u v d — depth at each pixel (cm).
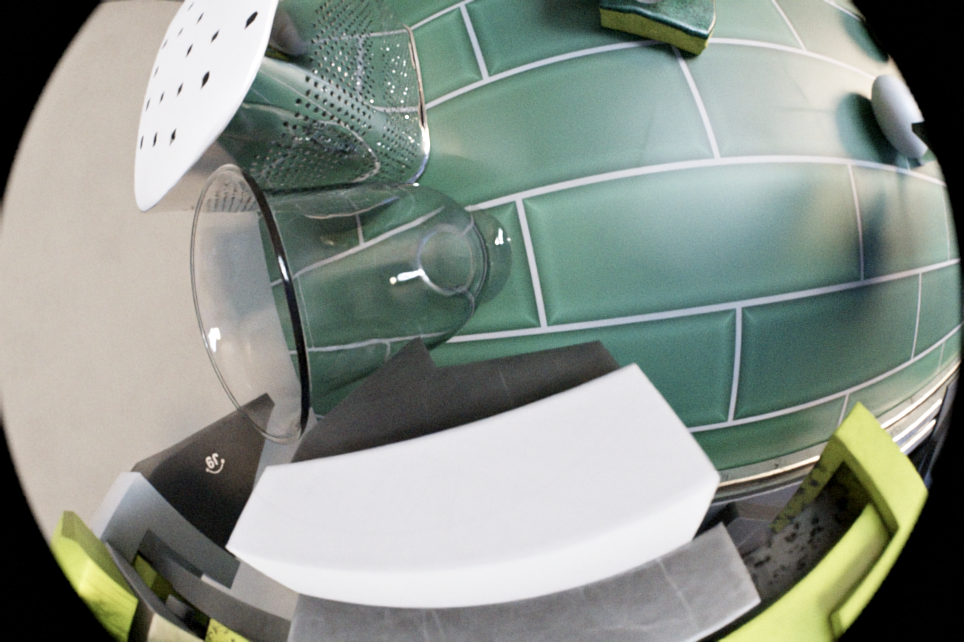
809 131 7.7
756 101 9.1
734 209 12.0
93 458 10.4
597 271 16.3
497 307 19.4
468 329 20.6
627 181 14.3
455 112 17.0
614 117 13.5
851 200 7.1
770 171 10.2
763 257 11.8
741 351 13.5
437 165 18.5
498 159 16.9
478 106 16.4
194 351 29.6
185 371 27.7
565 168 15.5
